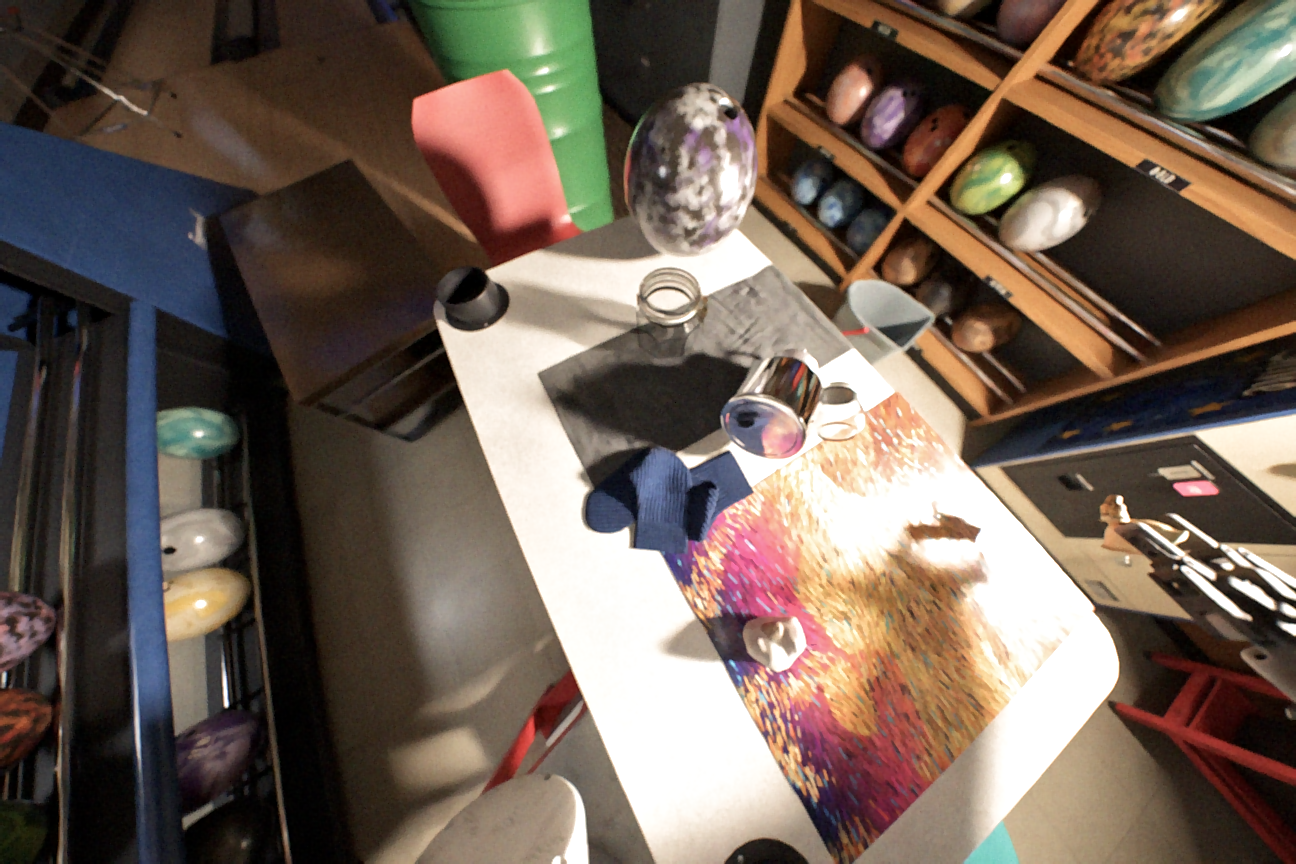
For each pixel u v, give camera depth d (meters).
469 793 0.803
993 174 0.870
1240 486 0.592
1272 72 0.503
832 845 0.269
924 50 0.823
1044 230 0.834
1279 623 0.211
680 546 0.366
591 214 1.298
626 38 1.605
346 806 0.786
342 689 0.887
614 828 0.367
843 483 0.399
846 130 1.252
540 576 0.359
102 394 0.771
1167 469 0.673
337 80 2.356
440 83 2.307
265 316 0.873
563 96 0.897
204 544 0.834
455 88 0.634
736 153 0.342
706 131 0.325
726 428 0.381
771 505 0.389
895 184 1.112
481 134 0.718
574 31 0.807
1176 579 0.241
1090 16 0.651
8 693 0.488
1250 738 0.709
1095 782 0.804
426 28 0.759
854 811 0.278
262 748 0.783
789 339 0.484
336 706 0.871
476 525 1.074
